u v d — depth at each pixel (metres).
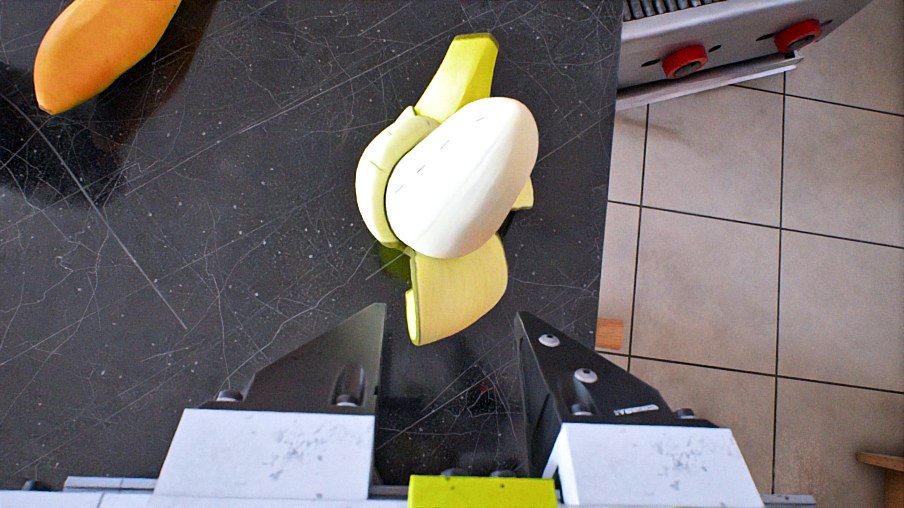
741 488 0.131
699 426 0.145
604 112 0.340
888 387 1.292
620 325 0.411
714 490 0.129
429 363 0.305
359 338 0.171
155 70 0.317
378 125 0.325
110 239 0.299
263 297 0.302
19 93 0.307
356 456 0.126
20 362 0.285
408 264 0.313
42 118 0.306
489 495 0.111
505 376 0.308
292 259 0.307
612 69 0.345
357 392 0.150
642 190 1.315
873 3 1.467
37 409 0.282
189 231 0.304
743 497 0.129
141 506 0.122
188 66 0.319
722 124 1.363
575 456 0.132
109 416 0.285
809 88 1.405
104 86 0.292
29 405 0.282
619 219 1.296
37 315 0.289
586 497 0.125
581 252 0.324
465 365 0.307
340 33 0.332
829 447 1.255
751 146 1.361
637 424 0.143
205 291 0.300
